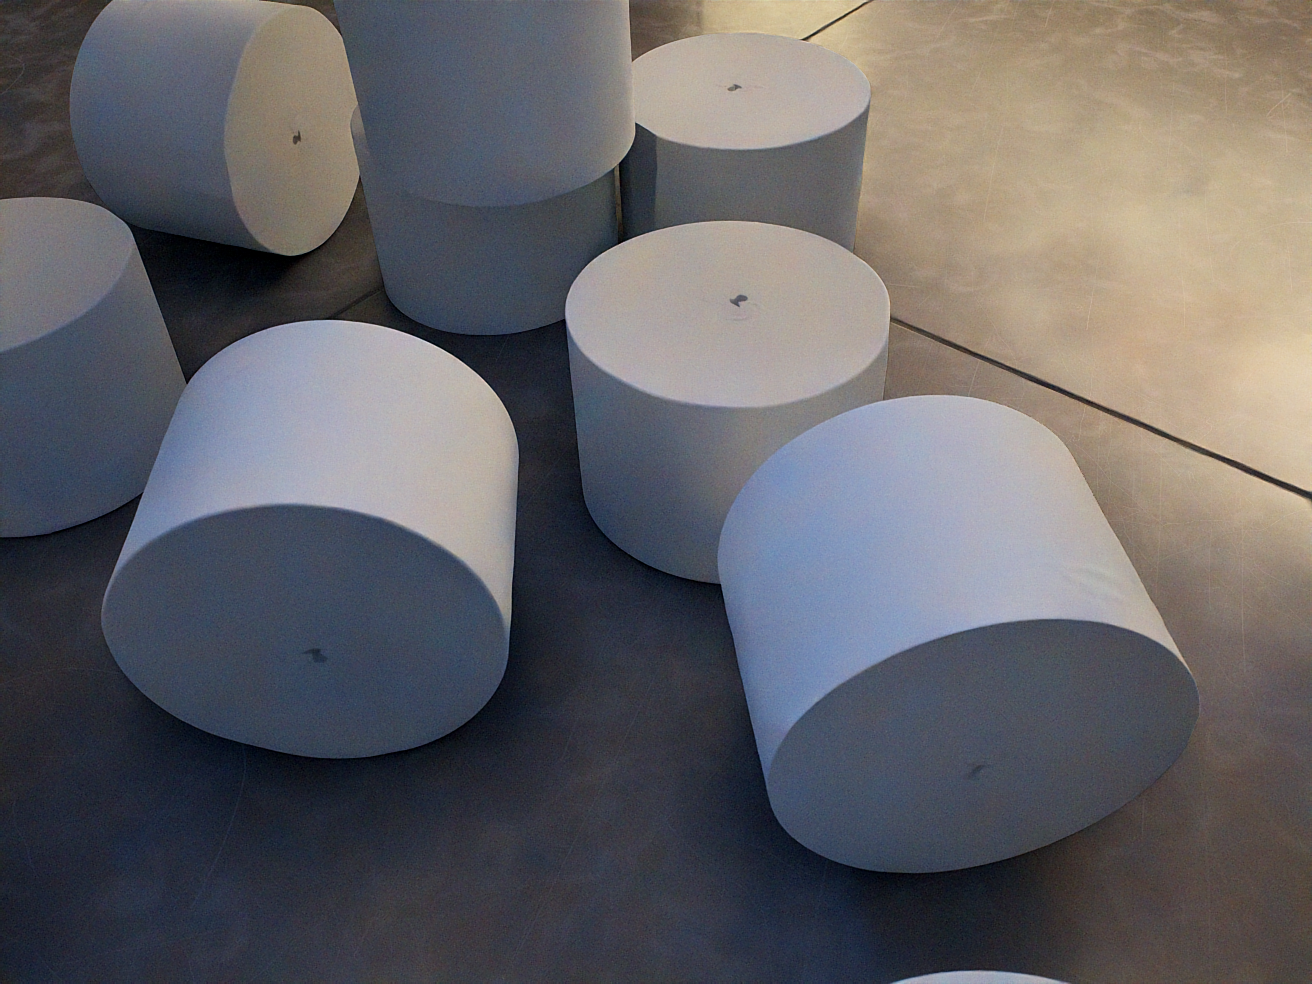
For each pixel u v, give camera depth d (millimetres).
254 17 625
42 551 540
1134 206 724
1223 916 403
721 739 459
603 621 502
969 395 601
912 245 700
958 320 646
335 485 373
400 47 510
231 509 365
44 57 917
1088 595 338
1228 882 412
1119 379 607
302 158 678
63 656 496
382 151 564
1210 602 501
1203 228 705
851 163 626
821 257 519
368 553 380
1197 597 503
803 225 628
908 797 380
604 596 512
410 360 429
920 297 662
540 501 555
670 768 450
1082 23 912
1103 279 670
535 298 638
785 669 357
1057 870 416
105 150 640
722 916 408
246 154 631
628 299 499
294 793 446
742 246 527
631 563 525
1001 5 940
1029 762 375
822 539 367
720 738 459
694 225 540
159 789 449
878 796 378
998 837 405
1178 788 438
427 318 650
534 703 473
